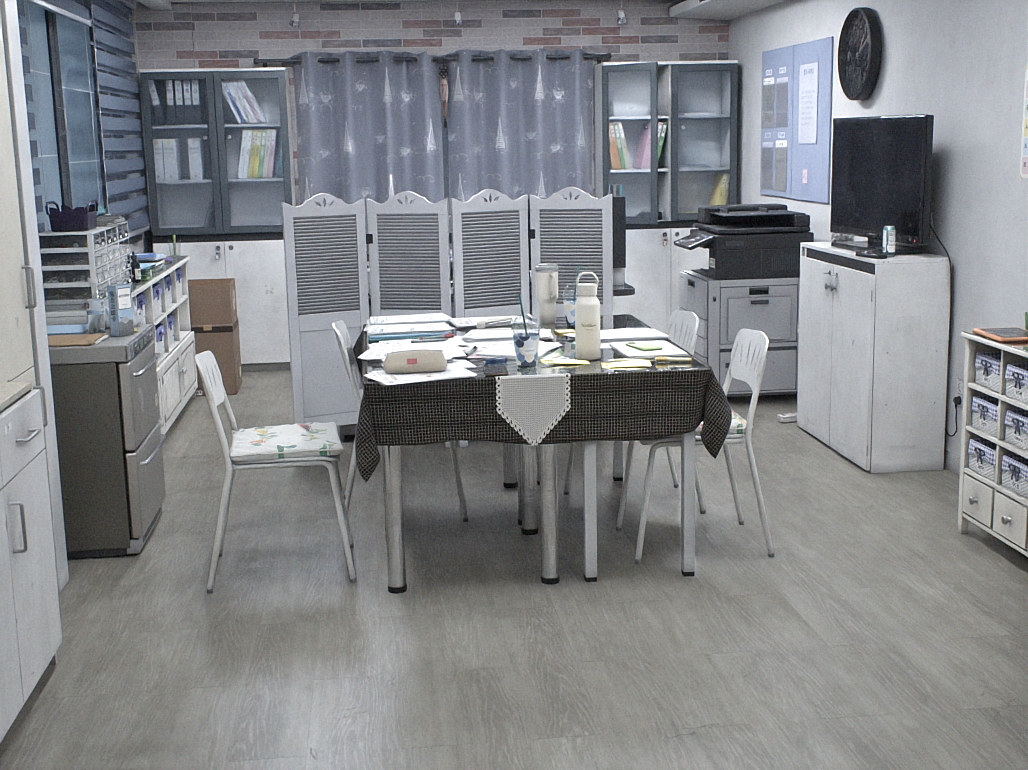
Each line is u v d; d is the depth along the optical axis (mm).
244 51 8599
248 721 3400
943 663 3673
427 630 4000
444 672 3682
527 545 4812
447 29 8719
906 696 3464
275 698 3536
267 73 8237
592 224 6282
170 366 6829
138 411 4778
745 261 7087
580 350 4477
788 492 5446
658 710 3409
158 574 4581
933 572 4427
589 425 4265
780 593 4255
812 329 6337
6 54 4078
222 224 8375
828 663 3688
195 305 7718
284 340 8554
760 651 3783
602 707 3434
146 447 4910
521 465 4906
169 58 8526
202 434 6782
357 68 8601
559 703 3464
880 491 5432
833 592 4254
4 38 4069
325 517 5230
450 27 8719
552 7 8771
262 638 3966
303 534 5009
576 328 4479
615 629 3974
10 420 3369
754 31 8345
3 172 3979
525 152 8879
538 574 4490
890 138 5770
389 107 8606
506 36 8771
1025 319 4670
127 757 3217
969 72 5413
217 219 8366
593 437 4274
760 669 3656
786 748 3186
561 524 5064
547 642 3884
